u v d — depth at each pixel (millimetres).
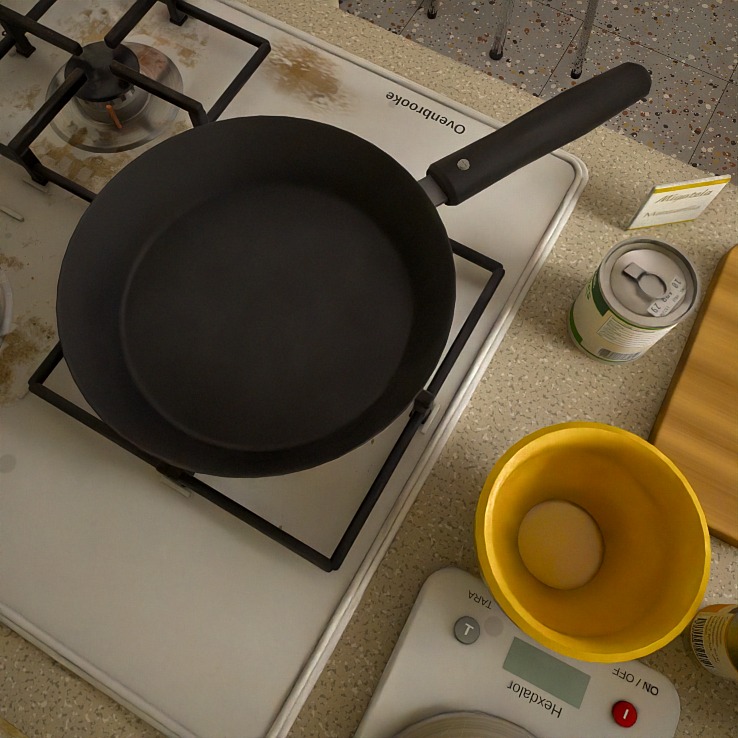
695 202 502
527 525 437
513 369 491
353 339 433
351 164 447
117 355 423
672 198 490
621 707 397
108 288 432
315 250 455
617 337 449
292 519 446
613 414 480
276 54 574
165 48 577
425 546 450
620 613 391
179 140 436
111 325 429
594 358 490
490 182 433
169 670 416
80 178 533
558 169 536
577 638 365
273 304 442
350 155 444
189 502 449
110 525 444
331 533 443
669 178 545
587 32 1568
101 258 428
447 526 454
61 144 544
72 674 424
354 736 400
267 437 412
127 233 442
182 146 439
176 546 440
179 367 427
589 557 430
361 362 428
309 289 445
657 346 497
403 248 448
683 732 413
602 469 418
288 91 561
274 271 450
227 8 591
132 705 409
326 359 429
